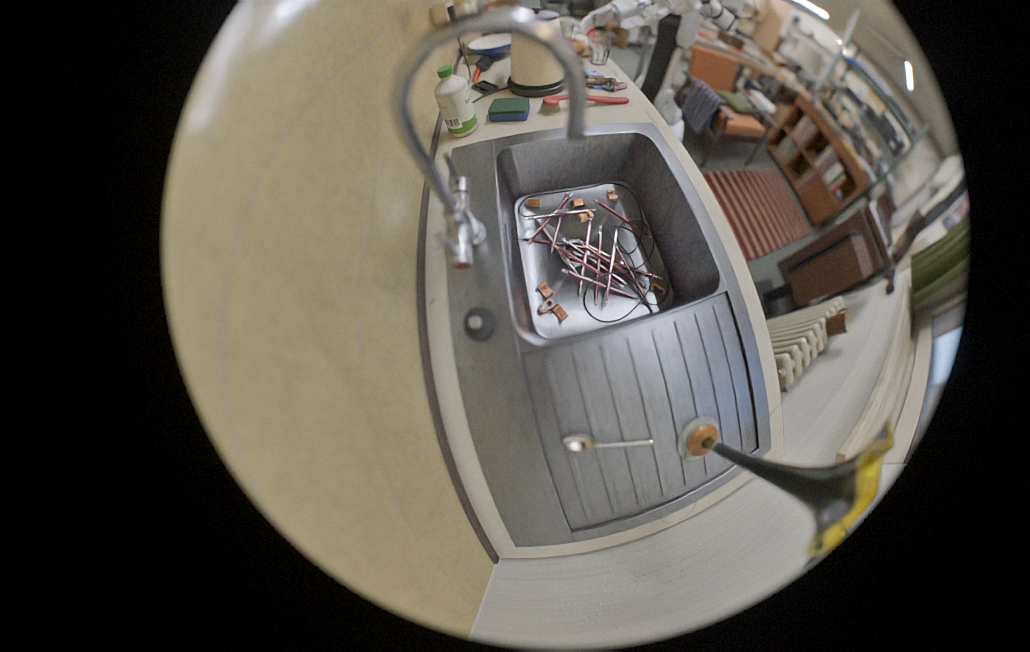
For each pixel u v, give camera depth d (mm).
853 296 607
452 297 329
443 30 100
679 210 453
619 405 276
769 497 115
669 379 290
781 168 1814
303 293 103
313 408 71
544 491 208
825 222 1529
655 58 873
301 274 104
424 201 381
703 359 304
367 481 76
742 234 1434
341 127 157
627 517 189
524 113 485
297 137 95
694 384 285
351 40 129
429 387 254
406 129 163
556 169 562
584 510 195
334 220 155
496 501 193
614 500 203
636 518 178
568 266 545
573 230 585
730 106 1421
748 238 1423
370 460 96
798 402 324
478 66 606
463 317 317
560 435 258
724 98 1437
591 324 491
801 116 1438
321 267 131
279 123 69
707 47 1316
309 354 91
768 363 286
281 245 85
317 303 117
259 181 59
